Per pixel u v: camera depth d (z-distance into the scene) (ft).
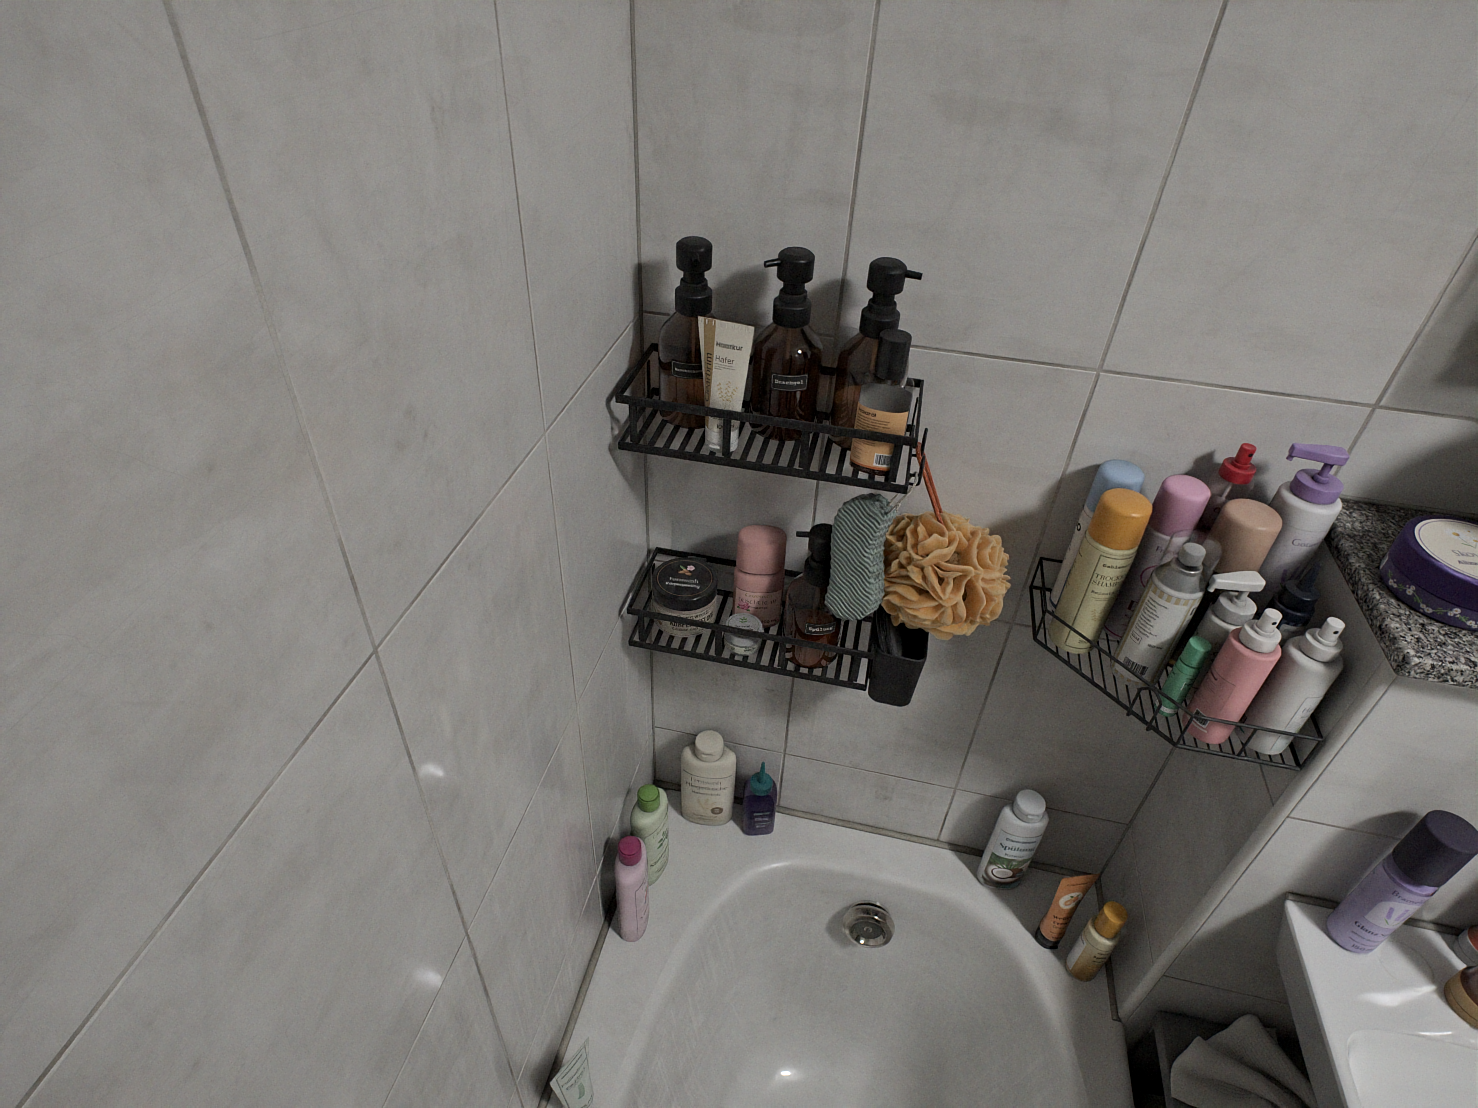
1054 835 4.066
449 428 1.735
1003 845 3.887
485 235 1.746
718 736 4.025
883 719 3.837
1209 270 2.398
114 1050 1.135
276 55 1.119
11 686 0.907
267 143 1.129
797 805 4.380
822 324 2.754
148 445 1.026
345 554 1.462
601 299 2.482
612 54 2.249
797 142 2.435
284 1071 1.542
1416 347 2.400
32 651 0.924
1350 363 2.466
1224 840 2.986
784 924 4.364
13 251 0.833
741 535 3.133
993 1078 4.033
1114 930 3.515
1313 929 2.802
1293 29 2.034
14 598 0.894
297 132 1.179
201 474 1.114
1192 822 3.262
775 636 3.100
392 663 1.671
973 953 4.104
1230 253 2.360
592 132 2.205
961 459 2.941
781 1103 4.559
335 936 1.635
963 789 4.009
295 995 1.535
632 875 3.531
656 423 3.133
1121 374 2.638
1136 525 2.563
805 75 2.326
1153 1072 3.774
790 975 4.566
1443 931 2.804
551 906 3.033
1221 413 2.640
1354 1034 2.553
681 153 2.525
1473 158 2.108
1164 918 3.363
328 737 1.500
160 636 1.093
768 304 2.753
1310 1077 2.724
